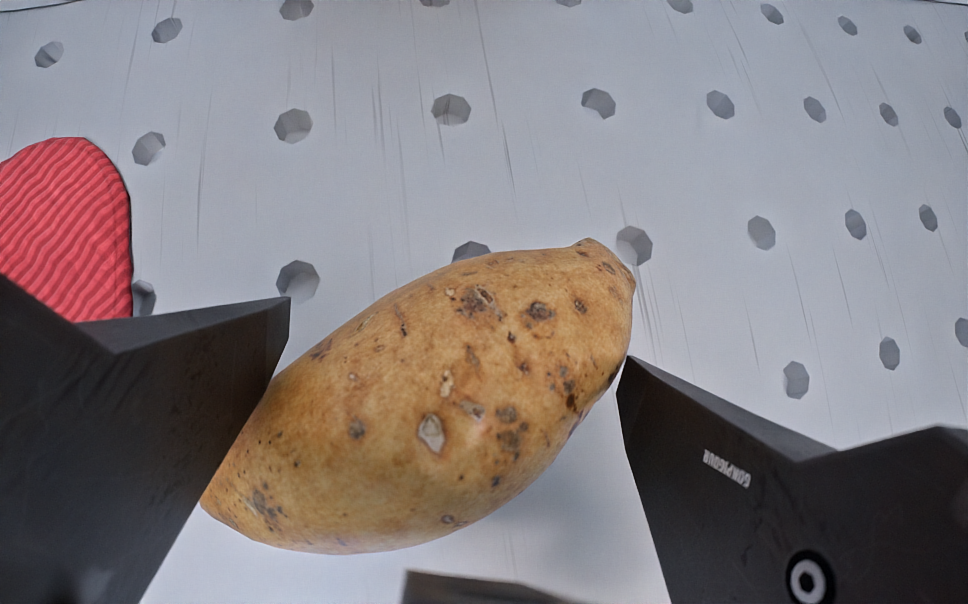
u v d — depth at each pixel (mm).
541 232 154
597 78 172
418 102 161
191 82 155
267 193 148
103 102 149
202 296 138
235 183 148
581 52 174
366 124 157
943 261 174
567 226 156
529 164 160
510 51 170
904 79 199
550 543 132
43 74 150
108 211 136
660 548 86
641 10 184
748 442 70
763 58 187
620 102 170
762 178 170
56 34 154
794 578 55
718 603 68
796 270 162
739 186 168
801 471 59
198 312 82
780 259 162
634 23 181
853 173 178
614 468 139
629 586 131
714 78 179
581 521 134
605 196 160
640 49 178
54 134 145
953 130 196
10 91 147
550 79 169
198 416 76
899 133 189
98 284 130
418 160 156
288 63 160
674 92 175
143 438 62
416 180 154
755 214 166
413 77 163
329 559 124
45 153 139
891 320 163
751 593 62
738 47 186
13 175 135
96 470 53
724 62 182
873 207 175
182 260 140
